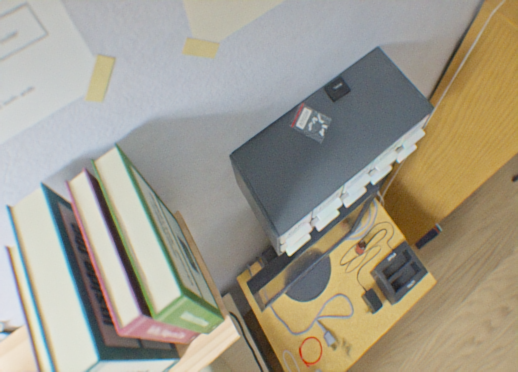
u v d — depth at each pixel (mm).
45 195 333
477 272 1781
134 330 304
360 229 1132
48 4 259
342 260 1106
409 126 582
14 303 491
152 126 421
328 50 554
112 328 326
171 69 378
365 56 641
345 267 1097
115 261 313
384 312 1041
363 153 568
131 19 309
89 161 395
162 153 469
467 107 1000
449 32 849
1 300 467
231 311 1067
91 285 329
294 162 569
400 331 1699
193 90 423
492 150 991
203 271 534
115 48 319
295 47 493
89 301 308
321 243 834
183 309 327
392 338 1689
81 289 305
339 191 564
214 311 439
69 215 362
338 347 1013
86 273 331
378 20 589
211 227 751
